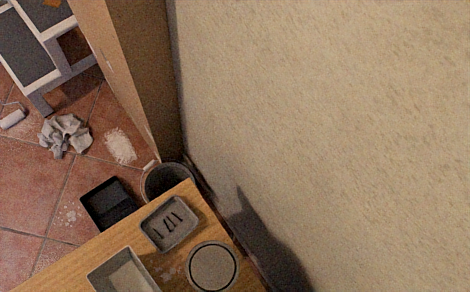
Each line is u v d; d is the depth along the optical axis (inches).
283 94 20.59
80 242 65.43
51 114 70.55
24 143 68.90
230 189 49.42
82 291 36.12
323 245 29.23
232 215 60.40
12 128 69.41
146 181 61.71
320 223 27.03
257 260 63.28
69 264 36.62
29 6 55.55
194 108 41.08
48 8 55.69
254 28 19.24
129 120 71.30
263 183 34.08
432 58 10.98
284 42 17.50
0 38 63.77
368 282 25.39
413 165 14.44
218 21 22.61
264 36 18.81
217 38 24.24
